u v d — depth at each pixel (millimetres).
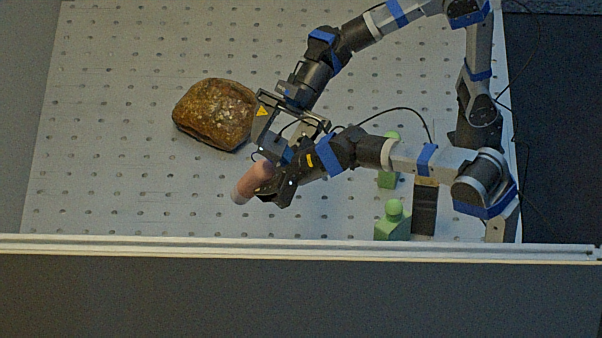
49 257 2294
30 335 2412
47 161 3410
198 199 3342
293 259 2289
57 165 3402
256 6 3749
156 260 2294
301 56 3640
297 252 2296
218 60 3624
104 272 2313
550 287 2322
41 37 3491
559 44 4826
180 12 3732
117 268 2307
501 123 3383
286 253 2294
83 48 3646
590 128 4590
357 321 2378
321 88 3143
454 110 3526
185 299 2350
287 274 2310
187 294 2343
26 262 2302
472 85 3290
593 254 2300
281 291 2335
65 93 3548
